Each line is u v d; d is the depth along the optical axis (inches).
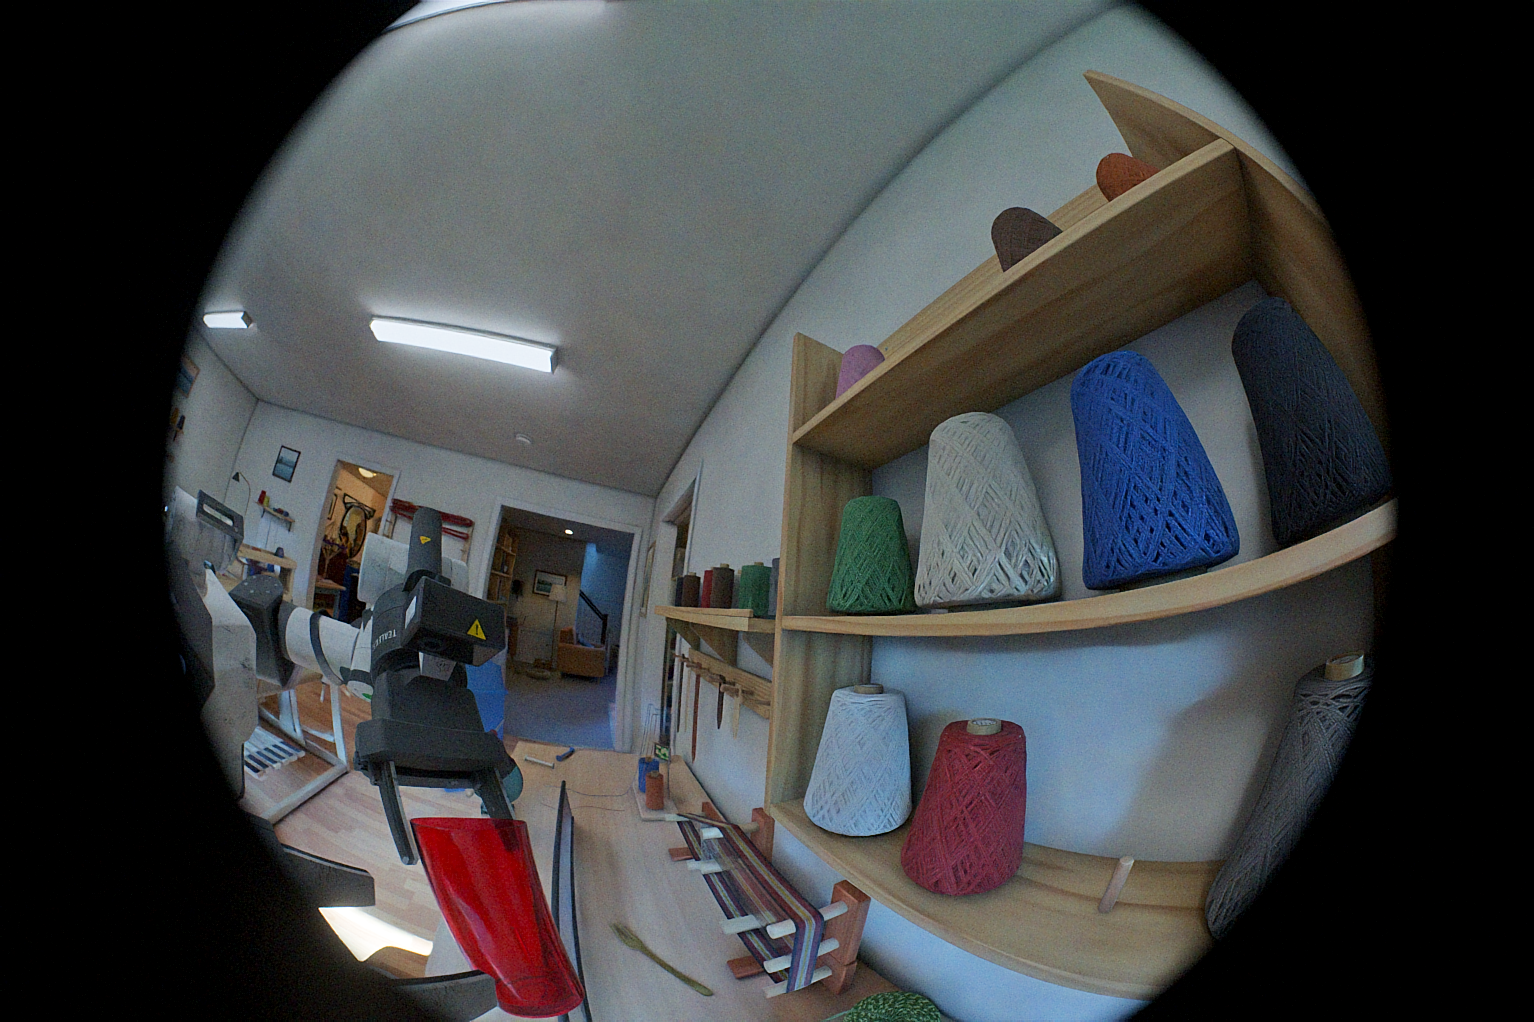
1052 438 11.09
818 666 15.99
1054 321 8.36
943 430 11.38
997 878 4.87
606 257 34.51
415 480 78.73
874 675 17.17
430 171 13.04
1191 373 5.55
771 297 42.44
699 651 43.34
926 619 8.79
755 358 49.78
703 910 12.63
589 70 10.74
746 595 25.83
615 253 34.13
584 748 88.41
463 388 57.62
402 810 2.25
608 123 17.34
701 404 68.37
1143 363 5.20
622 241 32.53
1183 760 3.50
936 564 9.56
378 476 118.95
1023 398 12.50
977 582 8.17
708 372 58.67
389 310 30.06
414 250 22.42
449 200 18.46
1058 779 7.19
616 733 94.88
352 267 17.33
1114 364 5.76
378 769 2.50
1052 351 9.64
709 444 63.52
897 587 13.19
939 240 18.14
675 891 14.23
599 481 112.81
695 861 16.80
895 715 11.90
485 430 77.18
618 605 267.41
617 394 64.88
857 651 17.33
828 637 16.70
